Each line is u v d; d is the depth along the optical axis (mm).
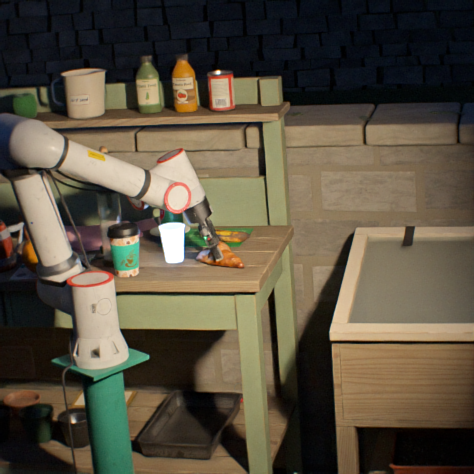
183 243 3456
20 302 3314
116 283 3195
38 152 2798
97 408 3016
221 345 3852
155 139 3654
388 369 3038
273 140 3532
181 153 3154
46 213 2971
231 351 3849
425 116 3582
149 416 3736
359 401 3081
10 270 3353
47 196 2967
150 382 3942
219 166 3674
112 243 3195
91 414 3031
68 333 3957
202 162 3681
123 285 3192
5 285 3269
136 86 3607
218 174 3686
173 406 3746
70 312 2986
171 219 3419
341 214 3640
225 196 3643
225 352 3854
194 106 3493
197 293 3192
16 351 4020
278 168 3554
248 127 3606
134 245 3198
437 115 3585
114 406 3022
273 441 3515
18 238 3416
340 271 3693
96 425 3033
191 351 3879
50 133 2814
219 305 3188
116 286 3197
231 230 3569
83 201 3747
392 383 3047
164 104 3605
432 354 3001
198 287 3148
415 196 3574
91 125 3502
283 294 3668
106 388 3001
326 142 3558
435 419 3051
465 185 3531
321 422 3854
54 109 3684
